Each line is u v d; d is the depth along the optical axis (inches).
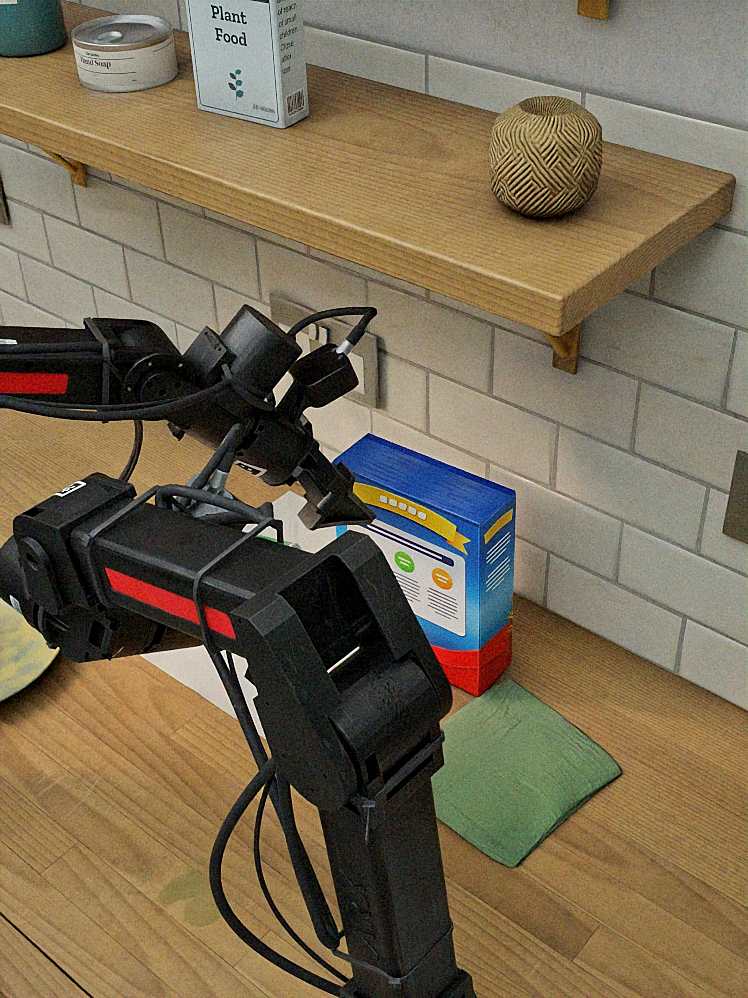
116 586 28.49
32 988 36.99
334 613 25.02
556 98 31.71
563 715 44.98
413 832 26.42
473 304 30.86
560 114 31.55
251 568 25.24
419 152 36.05
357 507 42.73
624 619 46.68
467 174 34.69
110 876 40.05
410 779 25.40
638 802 41.78
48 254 61.04
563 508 45.81
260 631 23.05
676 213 32.29
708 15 33.00
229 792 42.63
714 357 38.06
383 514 43.39
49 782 43.21
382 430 50.55
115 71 40.39
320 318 41.95
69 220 58.21
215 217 50.80
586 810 41.58
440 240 31.44
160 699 46.19
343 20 41.39
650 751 43.52
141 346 36.96
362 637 25.64
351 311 41.26
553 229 31.76
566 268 30.03
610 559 45.51
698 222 33.31
